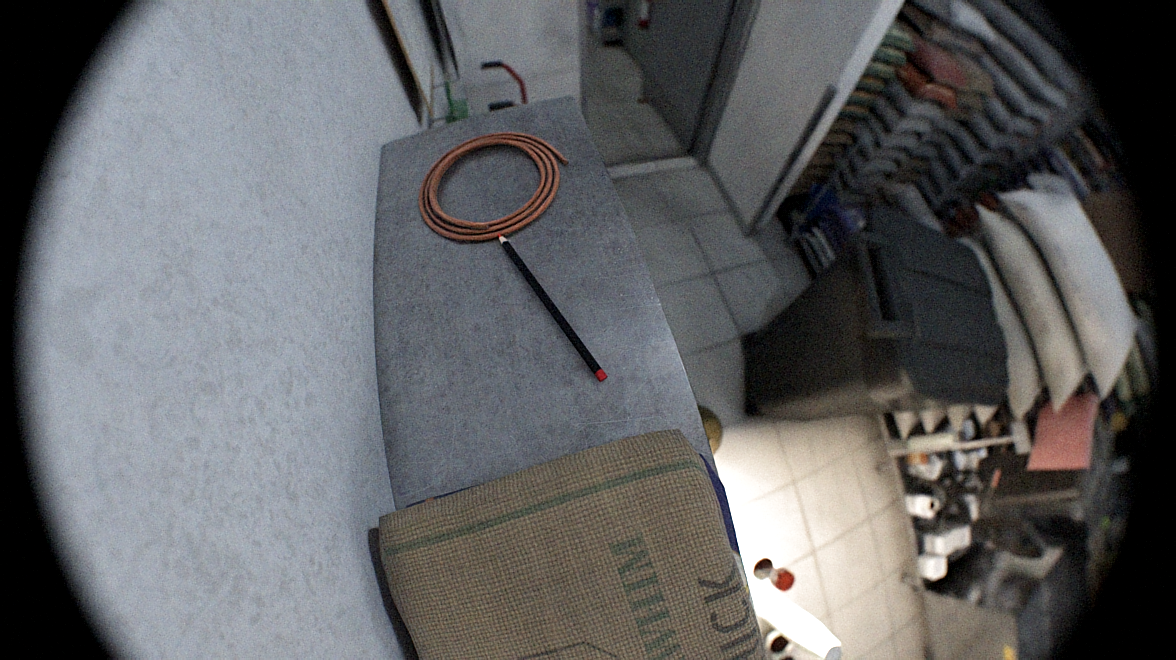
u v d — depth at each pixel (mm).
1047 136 1524
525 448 275
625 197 2338
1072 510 834
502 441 277
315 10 219
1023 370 796
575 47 1395
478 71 1391
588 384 291
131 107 66
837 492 1694
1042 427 773
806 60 1160
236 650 77
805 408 1337
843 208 1663
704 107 2206
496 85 1495
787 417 1715
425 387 291
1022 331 805
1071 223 530
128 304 77
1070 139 1213
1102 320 457
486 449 275
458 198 357
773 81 1424
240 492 119
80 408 50
